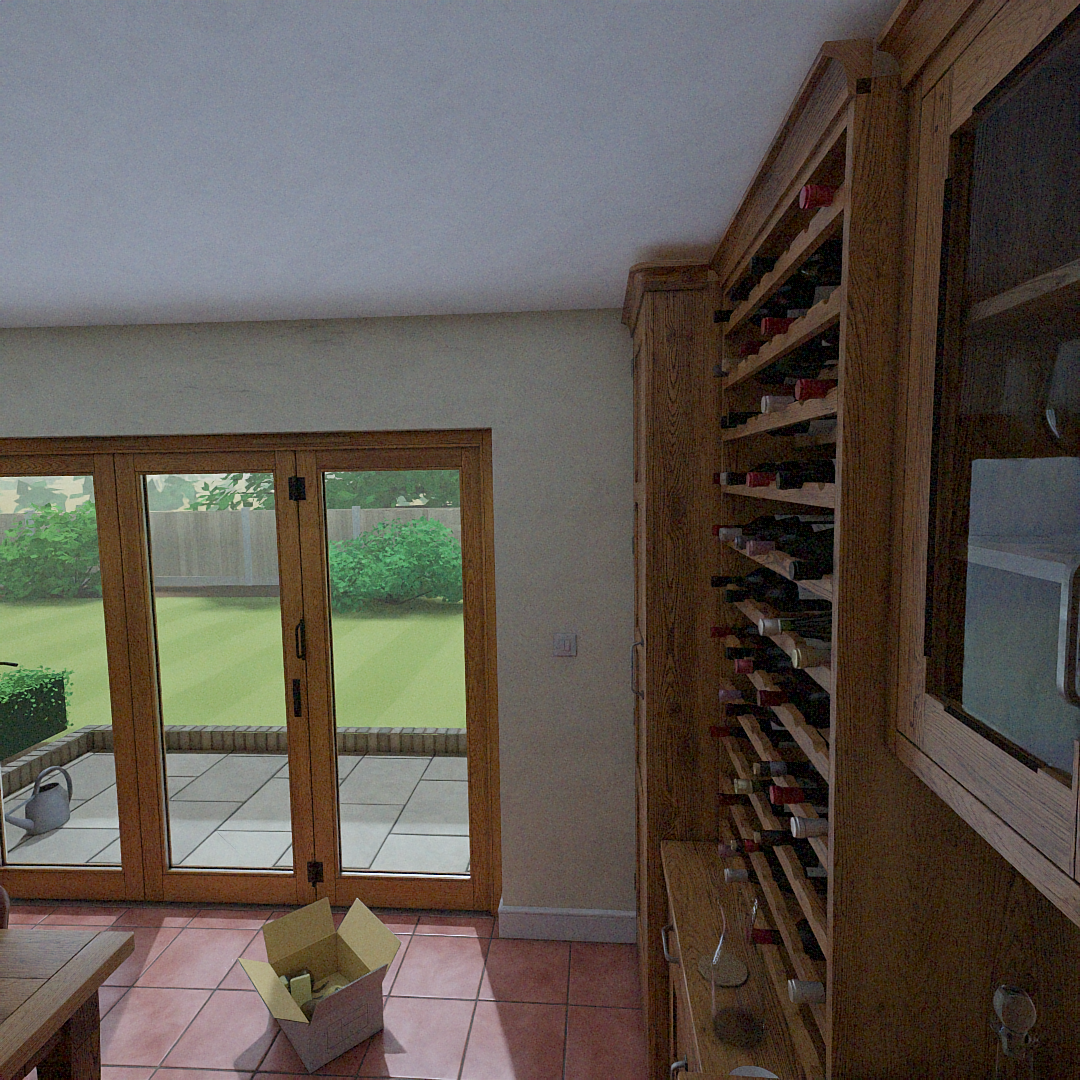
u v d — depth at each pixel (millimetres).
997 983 995
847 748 981
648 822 1970
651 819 1968
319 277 2022
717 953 1500
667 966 2007
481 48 959
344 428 2575
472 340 2502
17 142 1217
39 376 2659
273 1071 2135
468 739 2783
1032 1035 998
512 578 2576
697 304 1819
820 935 1065
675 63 1003
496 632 2601
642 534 2013
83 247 1752
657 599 1904
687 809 1956
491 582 2690
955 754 782
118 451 2771
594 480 2513
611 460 2500
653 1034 2031
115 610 2859
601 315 2453
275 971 2380
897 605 924
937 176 815
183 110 1112
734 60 1000
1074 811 592
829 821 1013
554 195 1457
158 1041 2260
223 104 1094
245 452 2744
